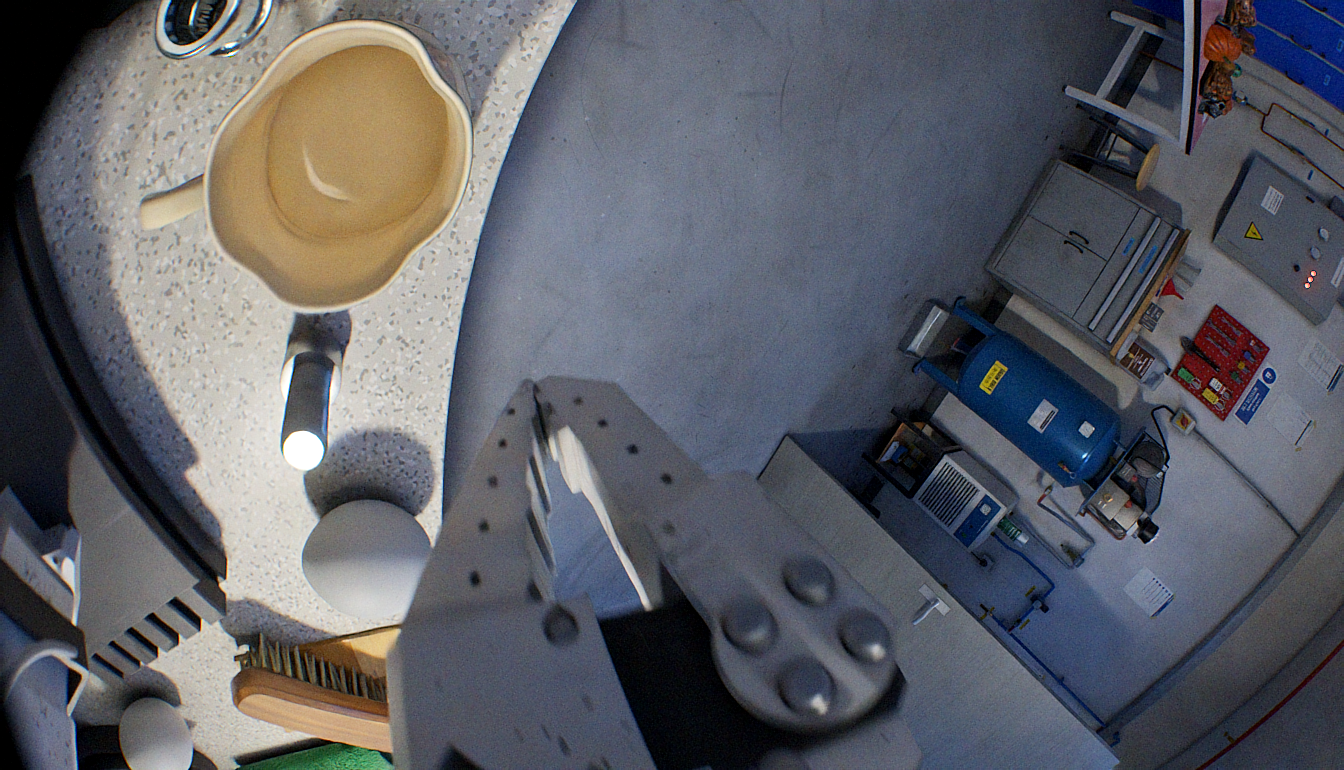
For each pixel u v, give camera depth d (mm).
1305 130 1328
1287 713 1468
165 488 79
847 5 904
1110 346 2075
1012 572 2920
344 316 134
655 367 1435
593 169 879
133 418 56
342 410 155
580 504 1592
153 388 63
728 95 947
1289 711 1463
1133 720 2401
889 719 56
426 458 209
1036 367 2271
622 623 57
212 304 78
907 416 3164
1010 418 2340
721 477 72
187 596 84
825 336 1939
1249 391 1926
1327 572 1626
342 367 145
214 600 100
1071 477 2144
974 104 1481
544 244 925
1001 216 2213
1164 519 2307
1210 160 1822
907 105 1307
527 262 924
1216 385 2021
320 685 200
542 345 1100
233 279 82
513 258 892
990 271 2422
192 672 108
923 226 1850
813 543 63
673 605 60
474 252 166
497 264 872
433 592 54
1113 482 2136
